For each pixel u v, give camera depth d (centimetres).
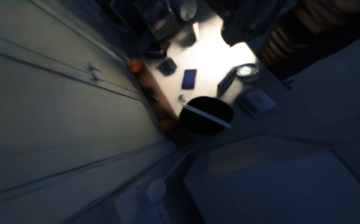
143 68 57.6
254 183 20.9
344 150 17.7
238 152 31.9
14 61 18.1
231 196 21.9
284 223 19.1
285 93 44.0
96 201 16.1
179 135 48.5
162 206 21.3
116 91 36.6
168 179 31.9
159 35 59.8
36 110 16.9
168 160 37.7
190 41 58.6
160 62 63.4
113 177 18.7
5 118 13.9
